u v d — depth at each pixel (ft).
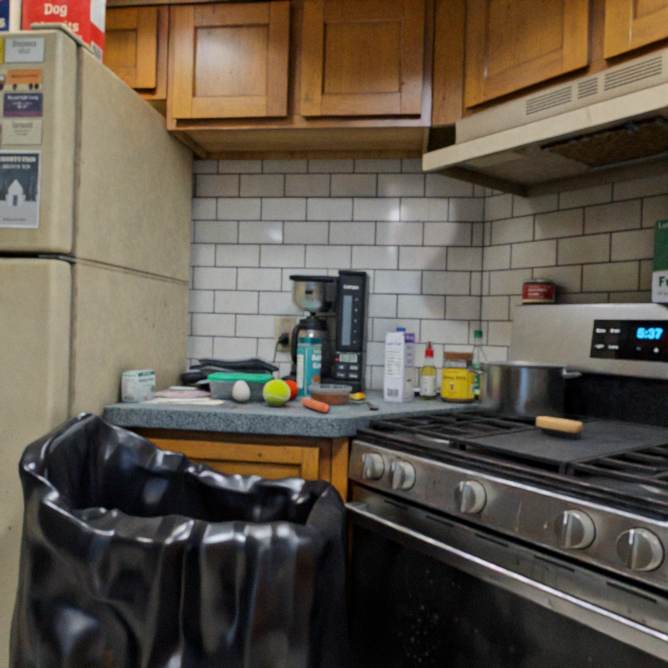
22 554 3.482
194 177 6.571
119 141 4.706
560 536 2.865
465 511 3.326
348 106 5.290
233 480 4.111
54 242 3.918
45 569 3.335
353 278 5.620
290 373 5.884
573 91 4.247
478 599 3.410
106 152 4.513
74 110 4.142
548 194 5.571
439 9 5.238
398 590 3.933
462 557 3.269
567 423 3.804
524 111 4.570
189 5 5.549
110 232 4.611
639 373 4.483
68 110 4.003
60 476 3.597
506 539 3.348
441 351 6.230
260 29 5.415
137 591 3.058
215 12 5.445
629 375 4.543
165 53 5.581
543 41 4.484
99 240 4.452
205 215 6.557
